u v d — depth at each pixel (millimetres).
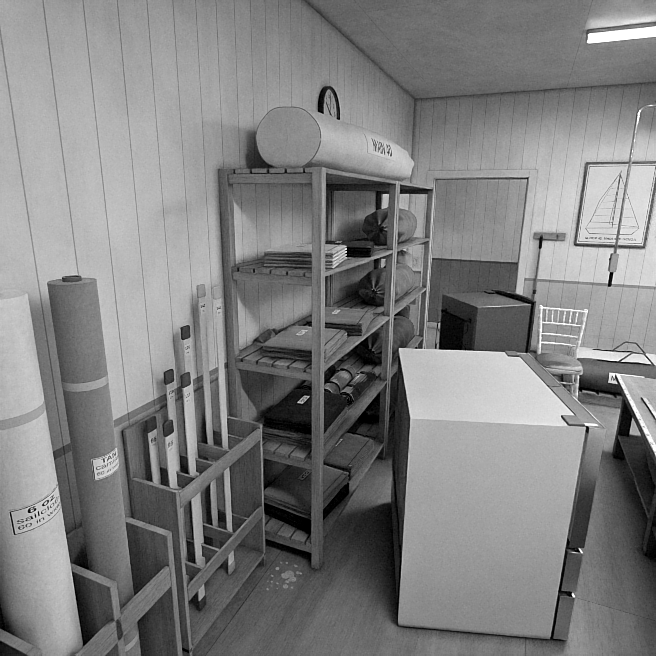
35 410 1133
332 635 2030
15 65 1236
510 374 2281
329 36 2957
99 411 1342
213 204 2068
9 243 1273
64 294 1229
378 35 3147
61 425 1484
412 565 1974
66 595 1278
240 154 2214
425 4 2648
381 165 2821
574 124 4555
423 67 3876
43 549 1196
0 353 1045
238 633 2034
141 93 1632
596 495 3032
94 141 1481
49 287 1236
